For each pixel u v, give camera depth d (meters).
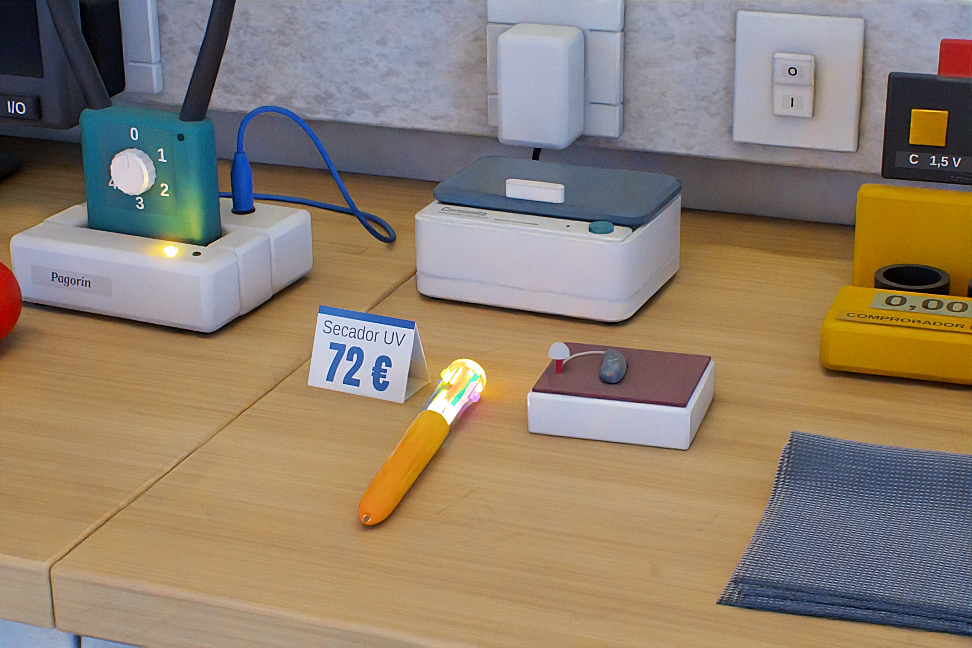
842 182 1.182
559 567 0.805
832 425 0.927
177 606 0.793
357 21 1.214
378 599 0.783
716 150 1.157
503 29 1.170
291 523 0.843
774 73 1.115
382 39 1.211
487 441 0.916
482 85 1.198
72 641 0.841
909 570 0.787
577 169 1.113
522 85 1.138
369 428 0.931
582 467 0.890
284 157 1.314
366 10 1.209
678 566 0.804
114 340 1.037
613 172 1.107
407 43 1.206
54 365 1.007
